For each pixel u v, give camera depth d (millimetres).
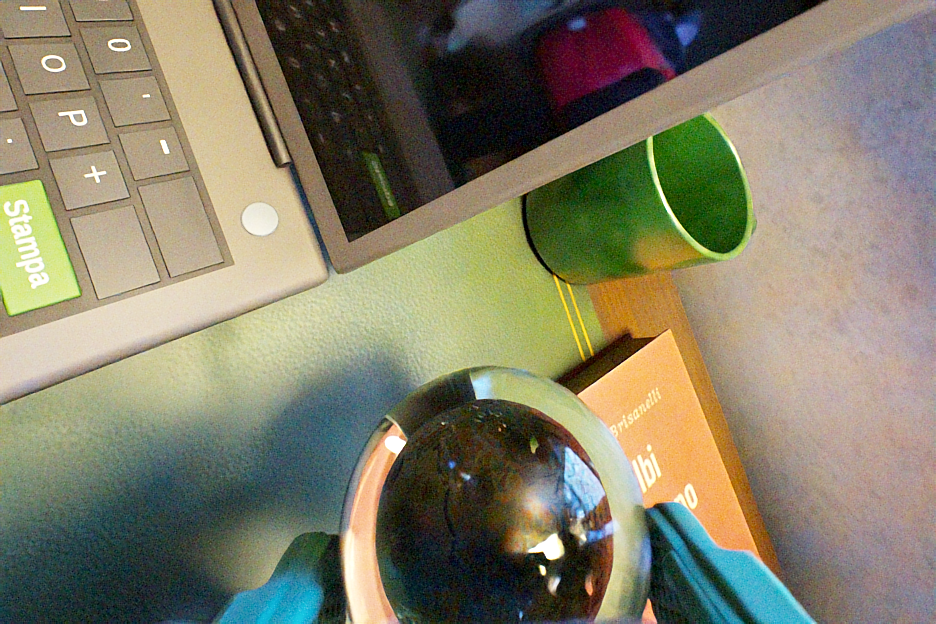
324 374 205
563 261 273
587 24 122
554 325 281
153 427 170
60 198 158
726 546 267
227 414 183
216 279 177
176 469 170
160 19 190
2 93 157
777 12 101
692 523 107
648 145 217
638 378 264
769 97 297
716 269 346
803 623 77
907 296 265
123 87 176
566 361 279
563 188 261
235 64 202
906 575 293
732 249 235
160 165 176
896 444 283
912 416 274
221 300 176
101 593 152
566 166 133
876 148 262
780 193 304
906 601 295
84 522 154
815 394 312
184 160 180
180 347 180
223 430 181
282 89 192
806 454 324
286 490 187
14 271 146
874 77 257
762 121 303
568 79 128
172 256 170
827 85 273
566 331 285
